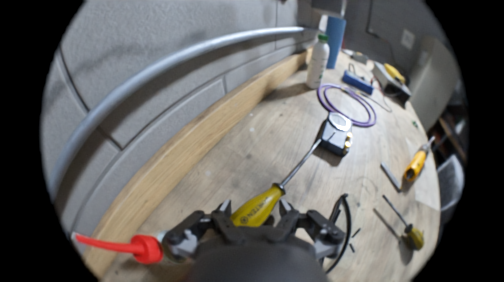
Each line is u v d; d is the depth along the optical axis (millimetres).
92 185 64
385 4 515
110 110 71
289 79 420
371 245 98
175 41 114
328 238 67
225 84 233
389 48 982
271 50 306
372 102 354
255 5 175
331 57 480
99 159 76
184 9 94
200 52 135
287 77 422
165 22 88
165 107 148
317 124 278
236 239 64
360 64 707
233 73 235
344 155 209
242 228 90
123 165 111
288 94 356
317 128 270
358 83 403
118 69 71
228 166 217
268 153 233
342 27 356
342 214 150
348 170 200
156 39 92
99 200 72
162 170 153
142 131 130
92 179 65
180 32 111
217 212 115
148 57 96
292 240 70
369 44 1204
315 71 333
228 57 203
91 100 54
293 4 267
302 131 265
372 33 1041
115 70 69
